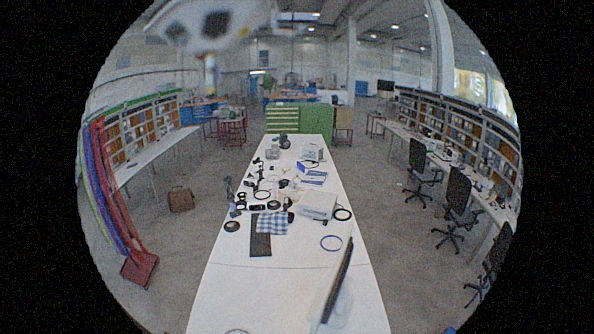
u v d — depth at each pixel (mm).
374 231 2442
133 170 2266
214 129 7164
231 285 973
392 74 19590
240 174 3860
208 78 395
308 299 919
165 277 1635
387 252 2099
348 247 786
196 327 683
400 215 2708
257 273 1068
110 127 2170
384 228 2481
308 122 4838
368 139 6041
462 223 1718
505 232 863
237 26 316
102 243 1695
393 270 1851
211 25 280
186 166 4188
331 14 8939
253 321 782
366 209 2877
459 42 8587
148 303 1245
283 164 2437
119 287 1205
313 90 11433
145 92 7673
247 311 833
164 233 2253
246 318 794
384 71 19605
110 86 4723
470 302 1043
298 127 4889
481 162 2115
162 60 8443
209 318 755
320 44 18448
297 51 18789
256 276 1048
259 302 891
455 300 1260
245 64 19259
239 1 258
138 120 3004
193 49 332
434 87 3730
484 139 2008
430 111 3478
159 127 3492
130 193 3043
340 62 19310
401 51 17556
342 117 5005
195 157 4668
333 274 636
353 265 1124
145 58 6790
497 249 942
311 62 19370
